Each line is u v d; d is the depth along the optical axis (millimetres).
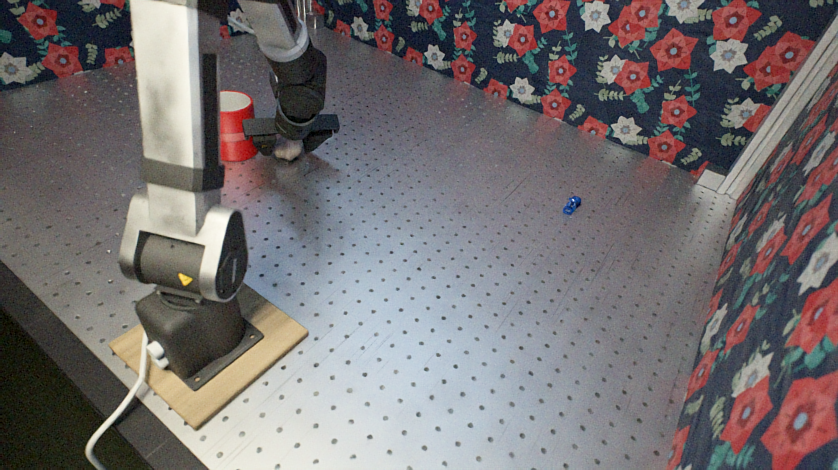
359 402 487
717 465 367
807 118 706
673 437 502
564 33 963
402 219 724
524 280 656
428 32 1148
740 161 858
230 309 467
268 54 513
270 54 512
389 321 575
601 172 912
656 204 849
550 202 811
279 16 462
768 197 673
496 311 606
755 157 849
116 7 947
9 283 547
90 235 616
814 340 328
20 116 804
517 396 516
